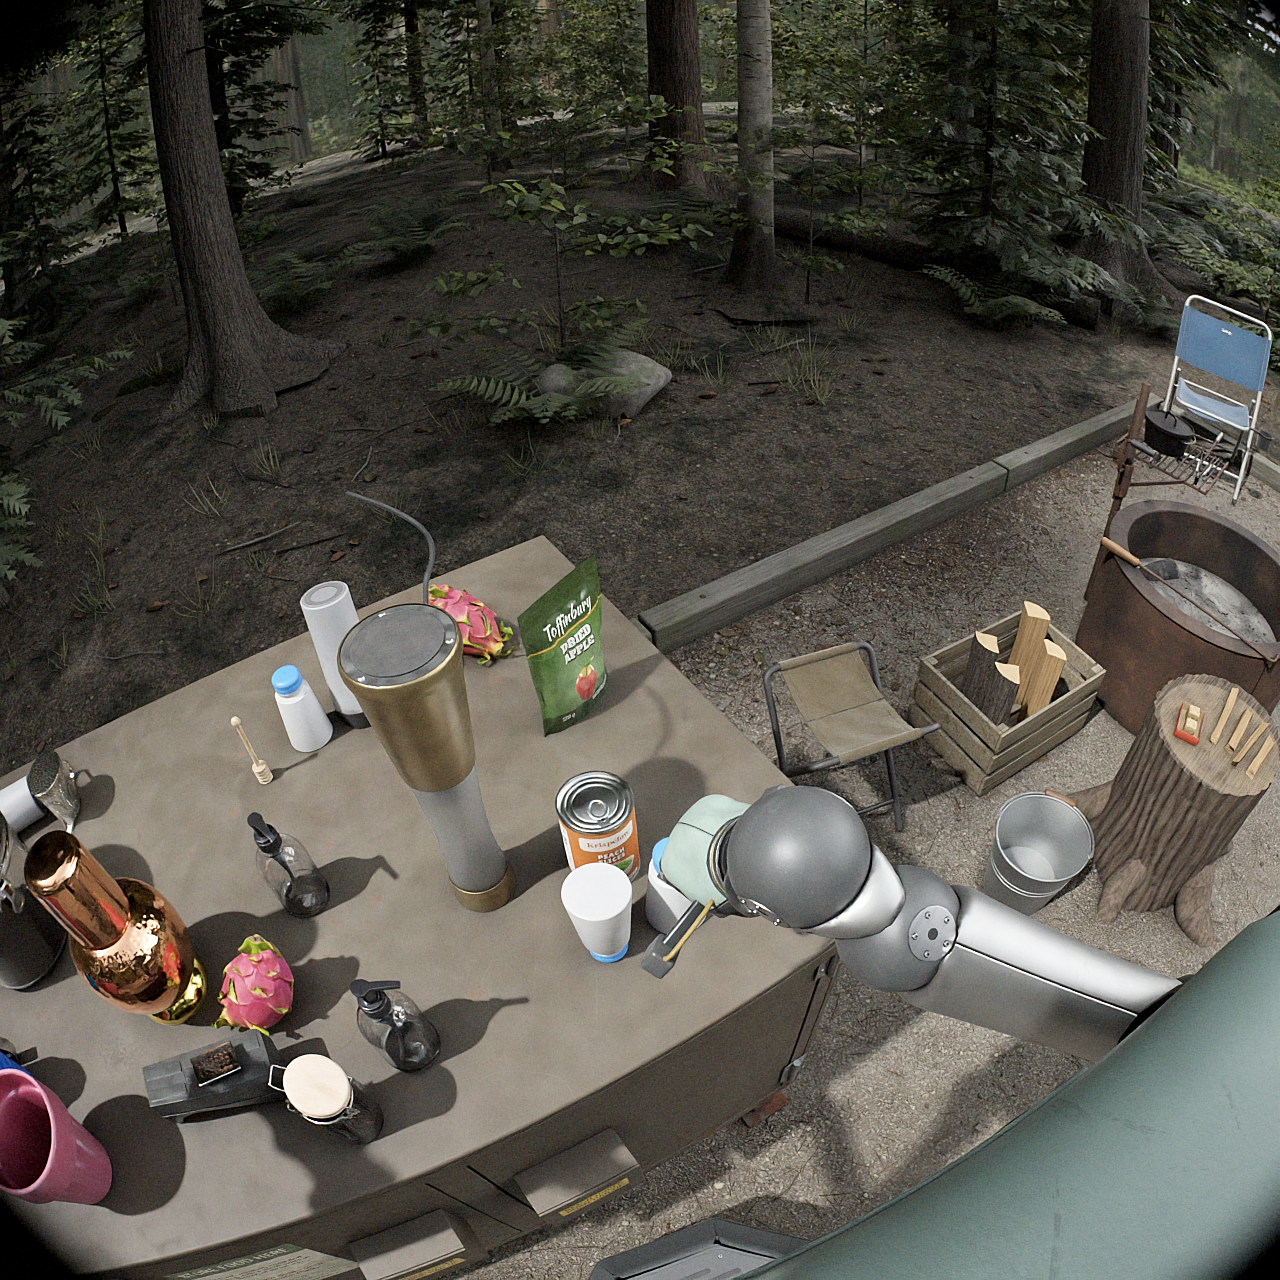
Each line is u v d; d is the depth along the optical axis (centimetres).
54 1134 41.3
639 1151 101.2
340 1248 69.1
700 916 48.6
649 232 326.4
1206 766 142.0
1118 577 205.3
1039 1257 7.0
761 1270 10.2
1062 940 40.5
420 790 64.1
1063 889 174.3
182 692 103.6
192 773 91.7
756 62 379.4
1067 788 198.4
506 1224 95.0
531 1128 60.8
